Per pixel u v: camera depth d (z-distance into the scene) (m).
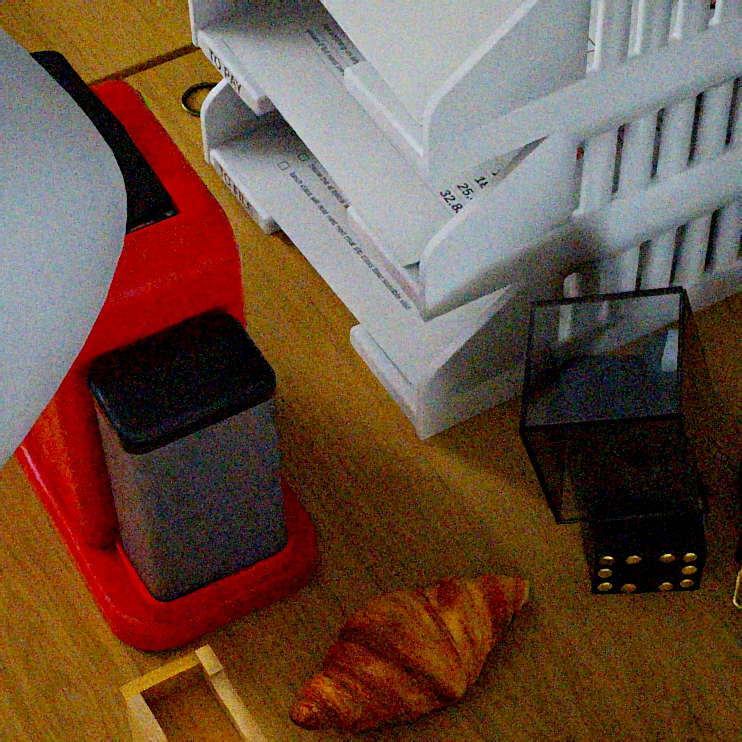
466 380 0.970
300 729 0.879
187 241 0.818
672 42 0.866
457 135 0.831
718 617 0.911
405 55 0.880
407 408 0.989
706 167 0.949
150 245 0.814
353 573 0.935
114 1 1.237
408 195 0.950
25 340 0.229
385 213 0.942
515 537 0.946
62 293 0.231
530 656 0.901
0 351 0.226
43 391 0.250
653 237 0.969
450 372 0.958
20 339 0.228
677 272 1.011
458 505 0.960
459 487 0.967
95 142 0.234
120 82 0.883
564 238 0.927
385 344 1.010
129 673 0.901
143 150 0.849
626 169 0.917
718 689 0.885
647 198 0.941
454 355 0.950
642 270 1.039
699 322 1.036
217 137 1.116
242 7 1.053
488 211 0.882
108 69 1.191
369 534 0.950
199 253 0.820
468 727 0.877
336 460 0.981
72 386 0.831
